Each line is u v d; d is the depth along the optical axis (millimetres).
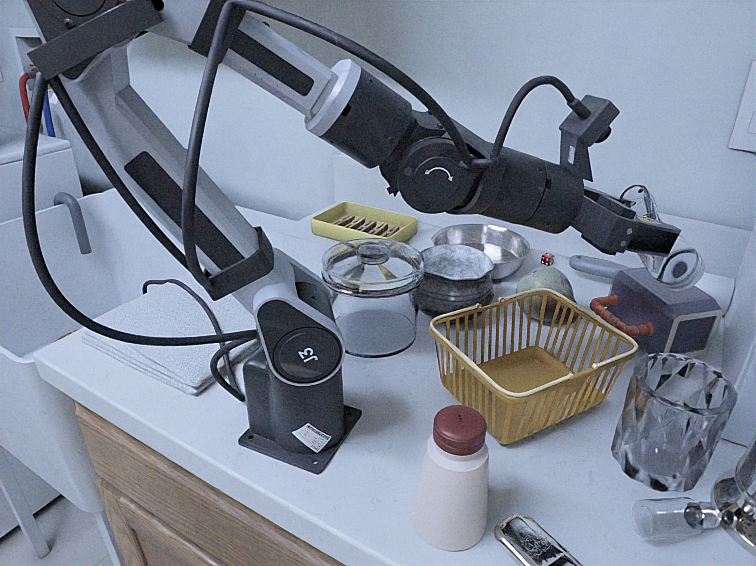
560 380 470
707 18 672
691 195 766
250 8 306
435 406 561
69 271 1272
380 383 593
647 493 462
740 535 413
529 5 778
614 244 400
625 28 726
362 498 456
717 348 660
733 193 736
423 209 411
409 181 396
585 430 532
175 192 366
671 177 771
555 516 442
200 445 506
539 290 617
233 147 1210
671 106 735
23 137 1303
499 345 660
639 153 781
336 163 1055
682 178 764
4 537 1401
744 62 670
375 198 1040
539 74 810
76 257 1280
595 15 738
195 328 646
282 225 1128
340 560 439
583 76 779
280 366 428
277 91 354
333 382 473
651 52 721
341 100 359
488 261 698
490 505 451
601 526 433
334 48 975
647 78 736
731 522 421
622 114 772
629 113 767
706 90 705
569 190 430
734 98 691
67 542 1399
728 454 502
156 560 742
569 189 430
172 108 1264
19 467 1374
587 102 432
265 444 503
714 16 667
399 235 899
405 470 484
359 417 542
